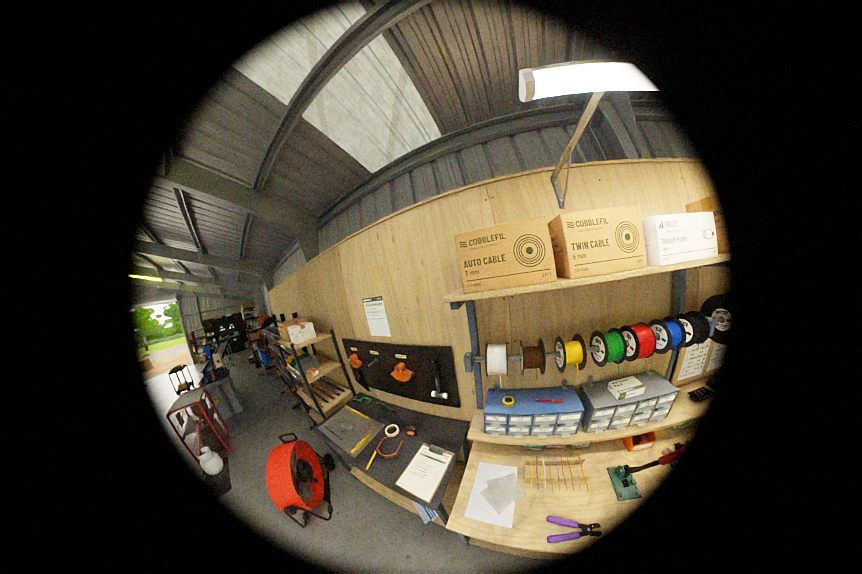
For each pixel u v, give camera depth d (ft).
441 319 2.901
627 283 1.450
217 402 3.818
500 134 2.462
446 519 1.369
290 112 1.606
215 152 1.396
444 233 2.645
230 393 4.732
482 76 1.578
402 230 2.980
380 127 2.691
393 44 0.971
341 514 1.772
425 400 3.313
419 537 1.391
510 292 1.396
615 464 0.802
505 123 2.413
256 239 5.963
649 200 1.038
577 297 1.874
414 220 2.843
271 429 4.426
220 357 4.618
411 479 1.704
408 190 3.748
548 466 1.337
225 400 4.274
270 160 2.513
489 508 1.026
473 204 2.360
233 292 14.454
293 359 4.313
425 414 3.431
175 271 5.144
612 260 0.969
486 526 0.788
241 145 1.698
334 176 3.958
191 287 8.720
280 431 4.478
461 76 1.603
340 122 2.310
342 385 5.146
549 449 1.635
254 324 12.806
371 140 3.046
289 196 4.110
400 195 3.866
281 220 4.000
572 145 0.996
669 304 1.056
